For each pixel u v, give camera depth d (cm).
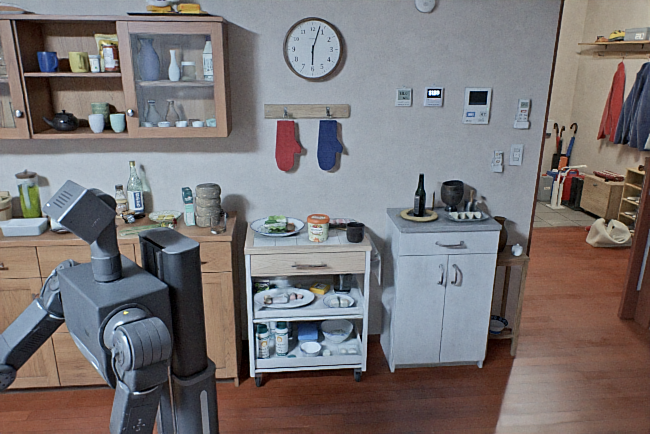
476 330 276.6
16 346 130.3
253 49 254.9
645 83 504.5
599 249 463.7
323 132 265.0
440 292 267.5
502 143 281.9
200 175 271.7
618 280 399.9
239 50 254.5
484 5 258.8
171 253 120.5
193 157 268.5
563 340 315.1
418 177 283.4
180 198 274.5
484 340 279.1
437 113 273.4
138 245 238.5
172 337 121.3
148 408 110.2
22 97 225.2
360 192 282.9
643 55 513.5
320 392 265.1
